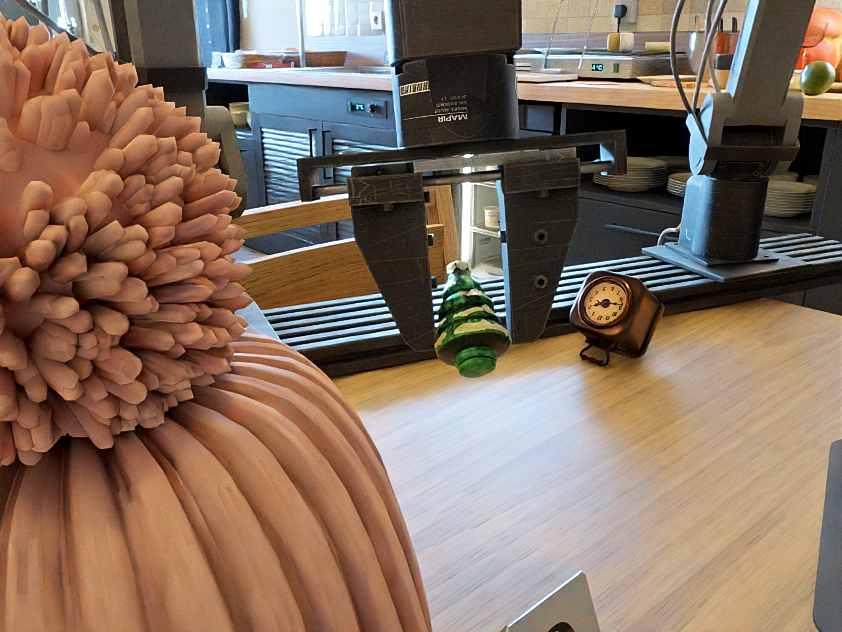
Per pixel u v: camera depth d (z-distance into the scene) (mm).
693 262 805
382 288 340
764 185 776
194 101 540
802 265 794
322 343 608
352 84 2764
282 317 666
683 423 540
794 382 604
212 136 556
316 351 601
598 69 2233
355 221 334
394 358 634
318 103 2994
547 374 620
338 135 2945
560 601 298
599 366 635
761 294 797
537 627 289
